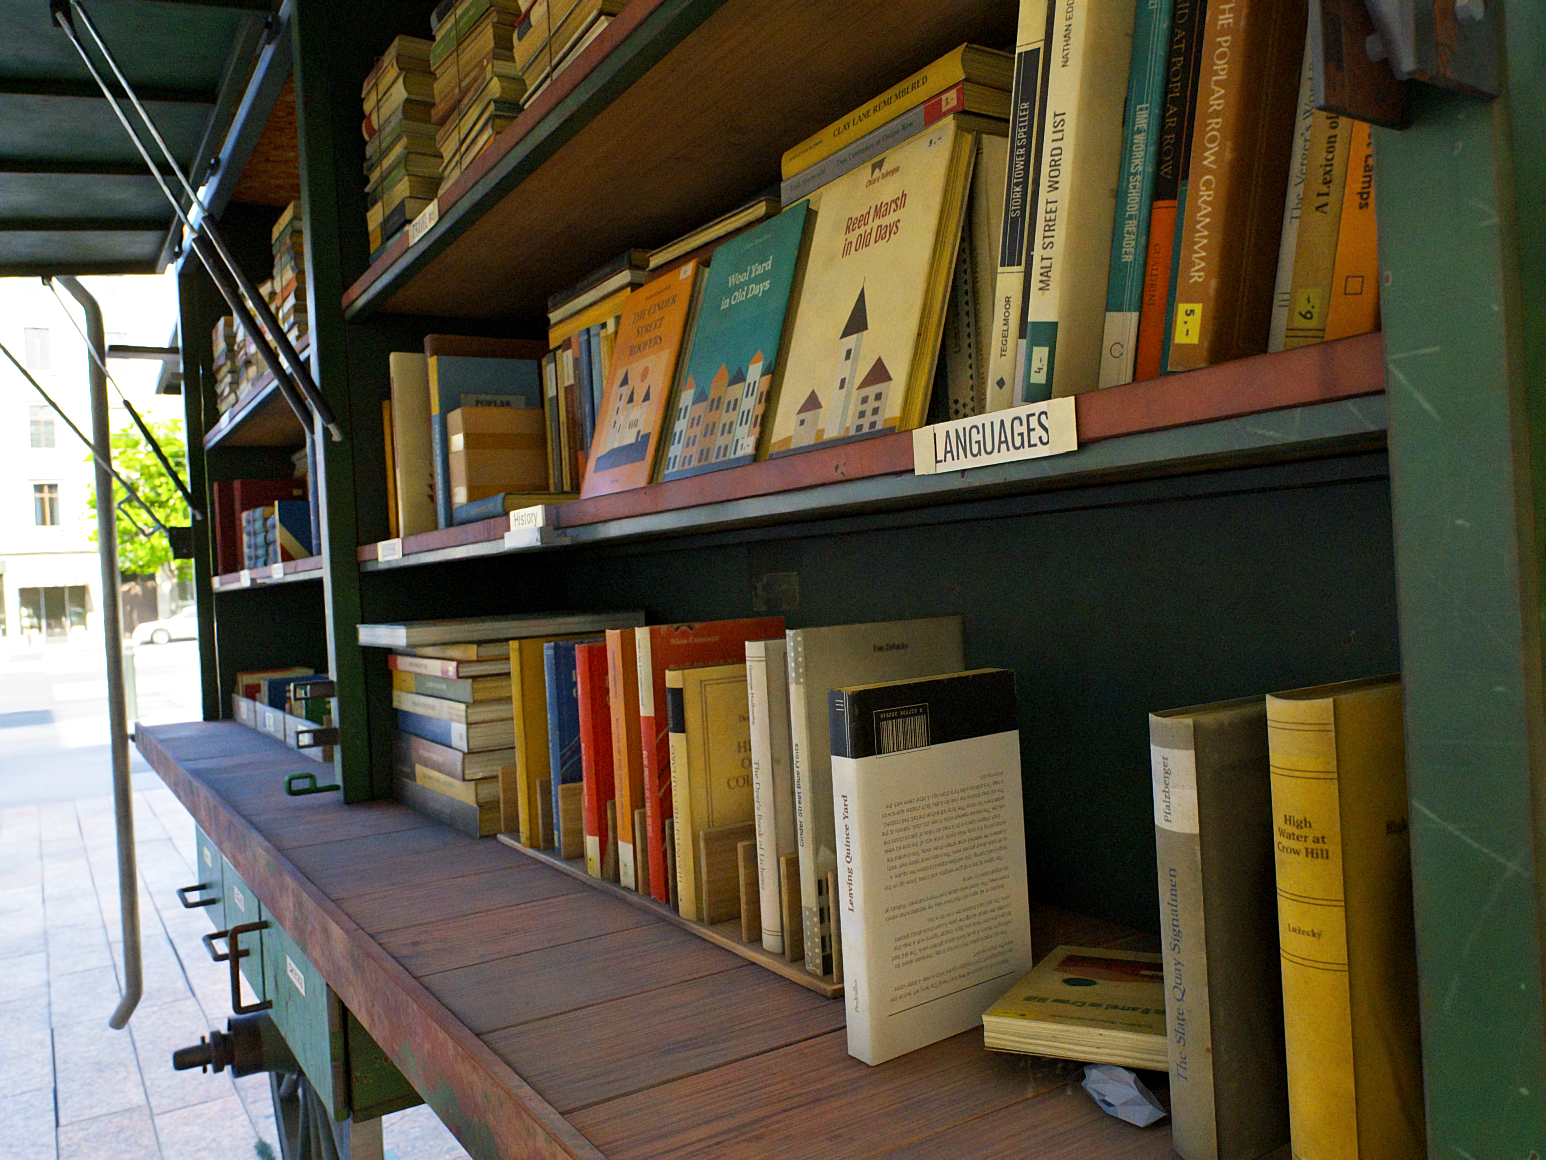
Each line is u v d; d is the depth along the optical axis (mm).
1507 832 337
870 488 644
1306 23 466
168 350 2949
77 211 2417
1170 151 517
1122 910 897
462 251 1390
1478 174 335
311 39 1626
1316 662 752
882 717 683
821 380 810
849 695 670
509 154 1076
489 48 1217
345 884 1171
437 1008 774
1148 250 531
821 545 1211
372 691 1646
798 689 803
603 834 1102
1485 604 339
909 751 694
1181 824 536
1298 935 495
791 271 888
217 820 1627
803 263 900
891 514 1071
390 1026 854
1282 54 461
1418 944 362
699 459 938
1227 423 452
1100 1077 606
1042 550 949
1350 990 486
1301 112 469
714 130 1059
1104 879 911
